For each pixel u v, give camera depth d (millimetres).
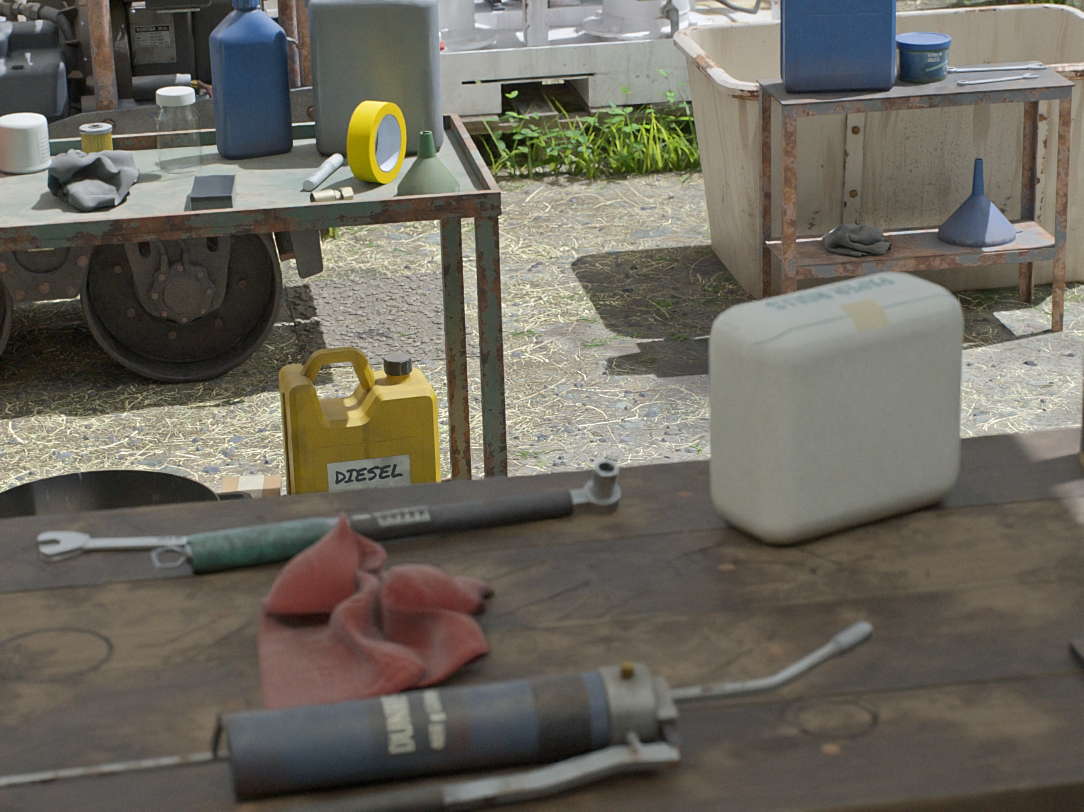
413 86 3812
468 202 3567
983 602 2172
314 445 3934
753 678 2052
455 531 2336
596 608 2184
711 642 2115
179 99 3736
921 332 2281
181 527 2374
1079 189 5738
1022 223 5630
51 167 3626
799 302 2279
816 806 1859
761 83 5439
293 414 3915
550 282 5940
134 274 5270
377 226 6426
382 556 2188
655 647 2110
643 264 6066
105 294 5387
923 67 5385
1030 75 5411
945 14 6153
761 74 6118
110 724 2010
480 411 5179
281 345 5596
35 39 5232
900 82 5411
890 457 2301
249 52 3809
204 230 3522
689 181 6728
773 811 1854
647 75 6926
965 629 2124
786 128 5291
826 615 2157
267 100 3842
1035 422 5031
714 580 2231
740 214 5721
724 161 5815
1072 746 1932
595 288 5906
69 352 5593
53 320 5803
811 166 5616
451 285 4049
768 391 2225
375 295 5895
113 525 2383
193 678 2081
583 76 6907
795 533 2272
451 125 3975
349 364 5458
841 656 2084
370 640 2091
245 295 5434
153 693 2058
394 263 6131
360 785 1908
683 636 2127
